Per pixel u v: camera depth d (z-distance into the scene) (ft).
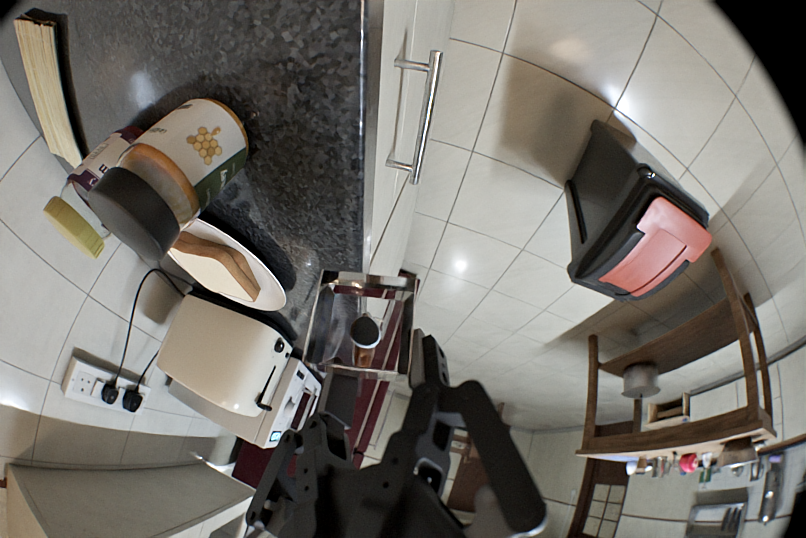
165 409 2.149
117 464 1.483
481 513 0.205
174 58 0.261
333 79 0.304
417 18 0.550
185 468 2.511
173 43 0.227
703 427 1.302
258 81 0.321
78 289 1.032
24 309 0.639
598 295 3.720
